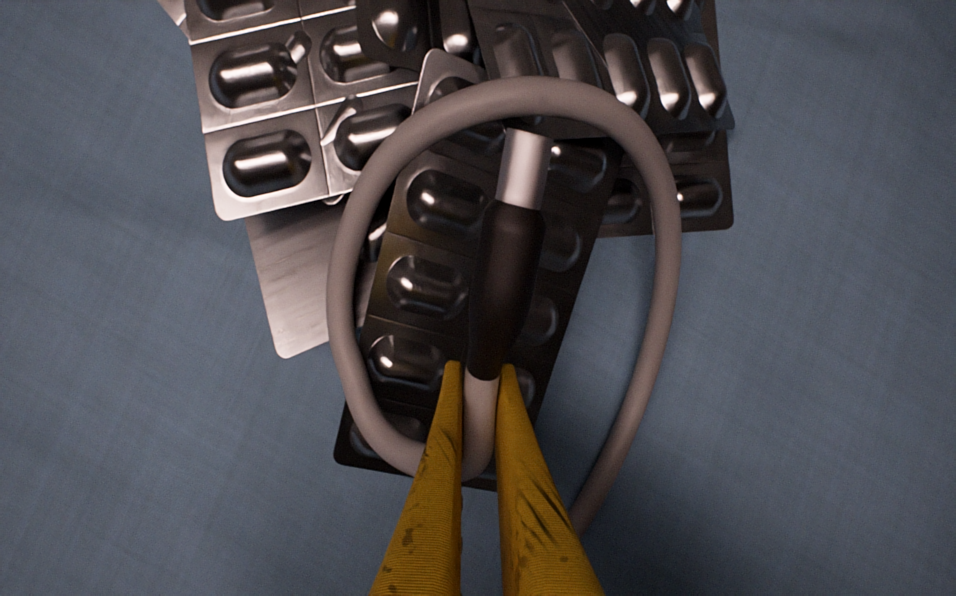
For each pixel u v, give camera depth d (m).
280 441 0.164
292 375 0.166
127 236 0.165
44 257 0.163
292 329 0.144
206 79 0.136
